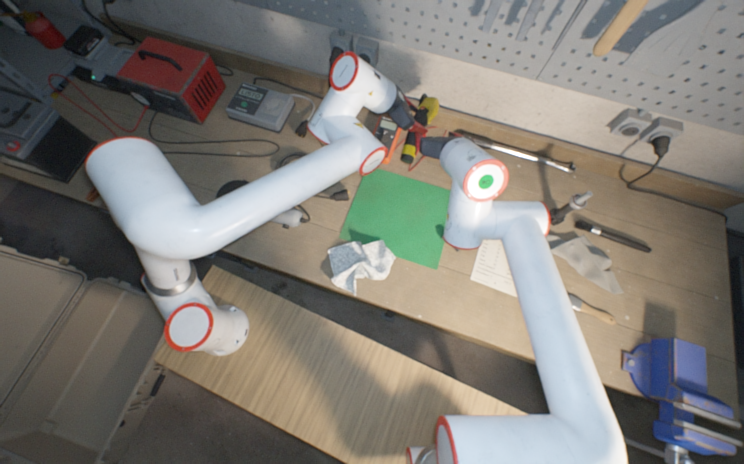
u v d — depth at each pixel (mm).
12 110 928
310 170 599
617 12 644
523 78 924
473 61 876
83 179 1064
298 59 1147
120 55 1172
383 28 875
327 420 901
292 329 986
